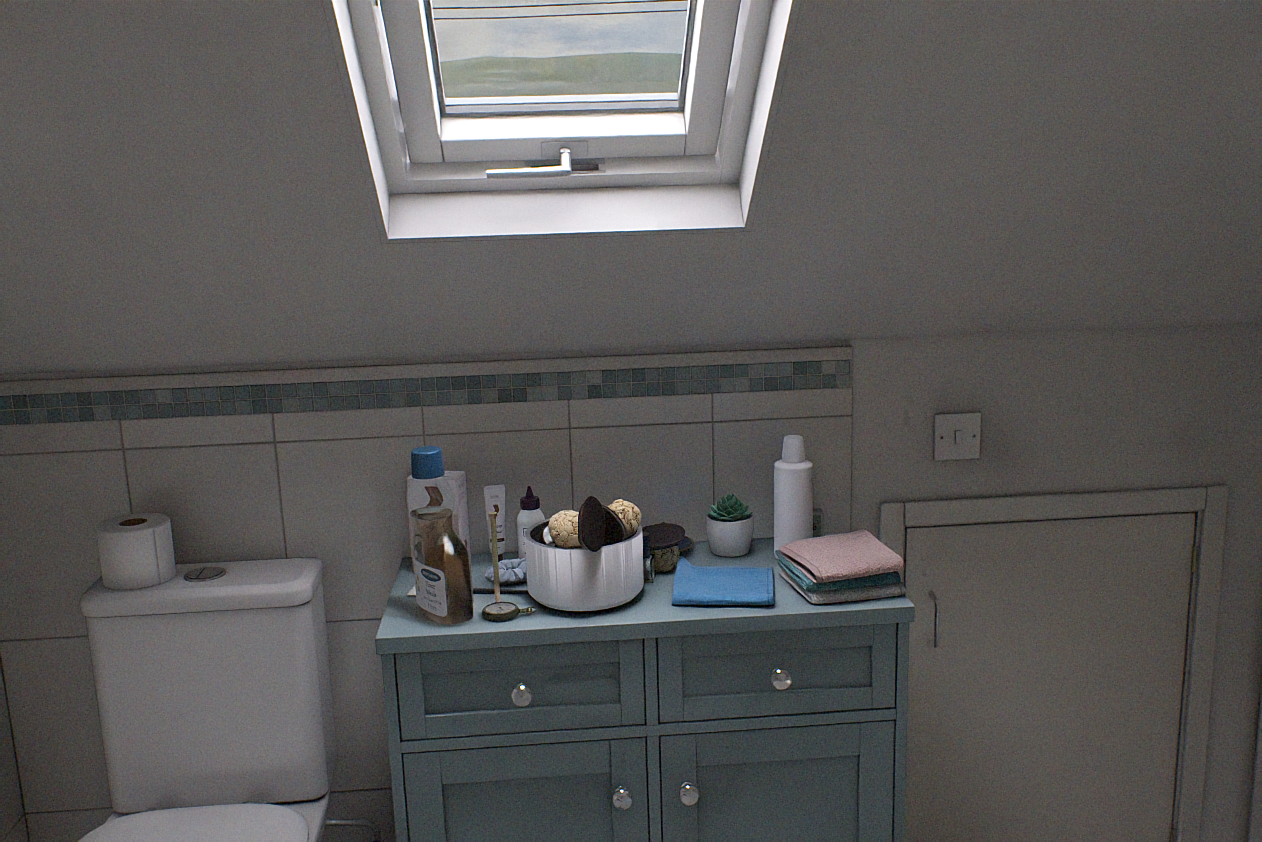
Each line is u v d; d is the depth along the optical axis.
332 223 1.671
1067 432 2.146
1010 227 1.810
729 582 1.884
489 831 1.820
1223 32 1.473
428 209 1.739
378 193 1.628
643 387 2.051
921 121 1.577
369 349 1.978
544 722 1.781
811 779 1.850
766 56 1.531
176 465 2.008
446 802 1.803
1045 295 1.993
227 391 1.989
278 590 1.892
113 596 1.876
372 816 2.179
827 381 2.078
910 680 2.228
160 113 1.453
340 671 2.113
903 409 2.109
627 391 2.050
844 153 1.623
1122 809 2.329
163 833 1.809
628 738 1.799
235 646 1.907
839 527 2.138
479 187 1.753
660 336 2.014
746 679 1.803
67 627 2.051
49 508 2.004
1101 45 1.476
